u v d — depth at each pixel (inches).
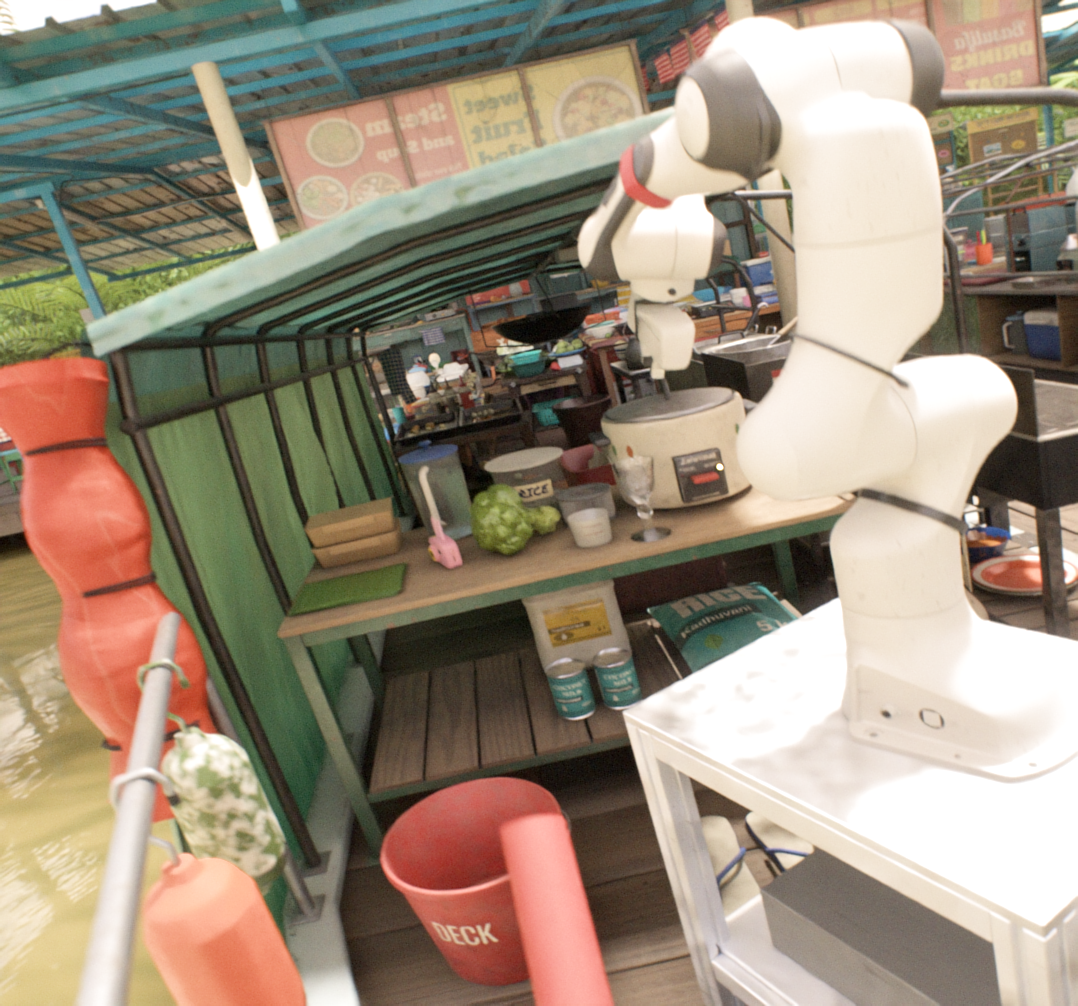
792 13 188.28
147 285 663.85
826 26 189.65
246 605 71.35
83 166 251.76
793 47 26.62
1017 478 59.78
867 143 24.82
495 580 57.22
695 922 41.25
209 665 56.08
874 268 26.15
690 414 59.94
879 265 26.08
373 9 123.53
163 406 59.70
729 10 127.62
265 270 46.89
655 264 42.75
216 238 457.51
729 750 34.07
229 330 76.07
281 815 66.63
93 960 20.90
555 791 66.38
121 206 363.46
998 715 29.23
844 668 38.23
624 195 37.90
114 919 22.29
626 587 94.63
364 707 83.35
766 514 58.46
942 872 25.73
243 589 71.03
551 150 46.36
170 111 210.42
